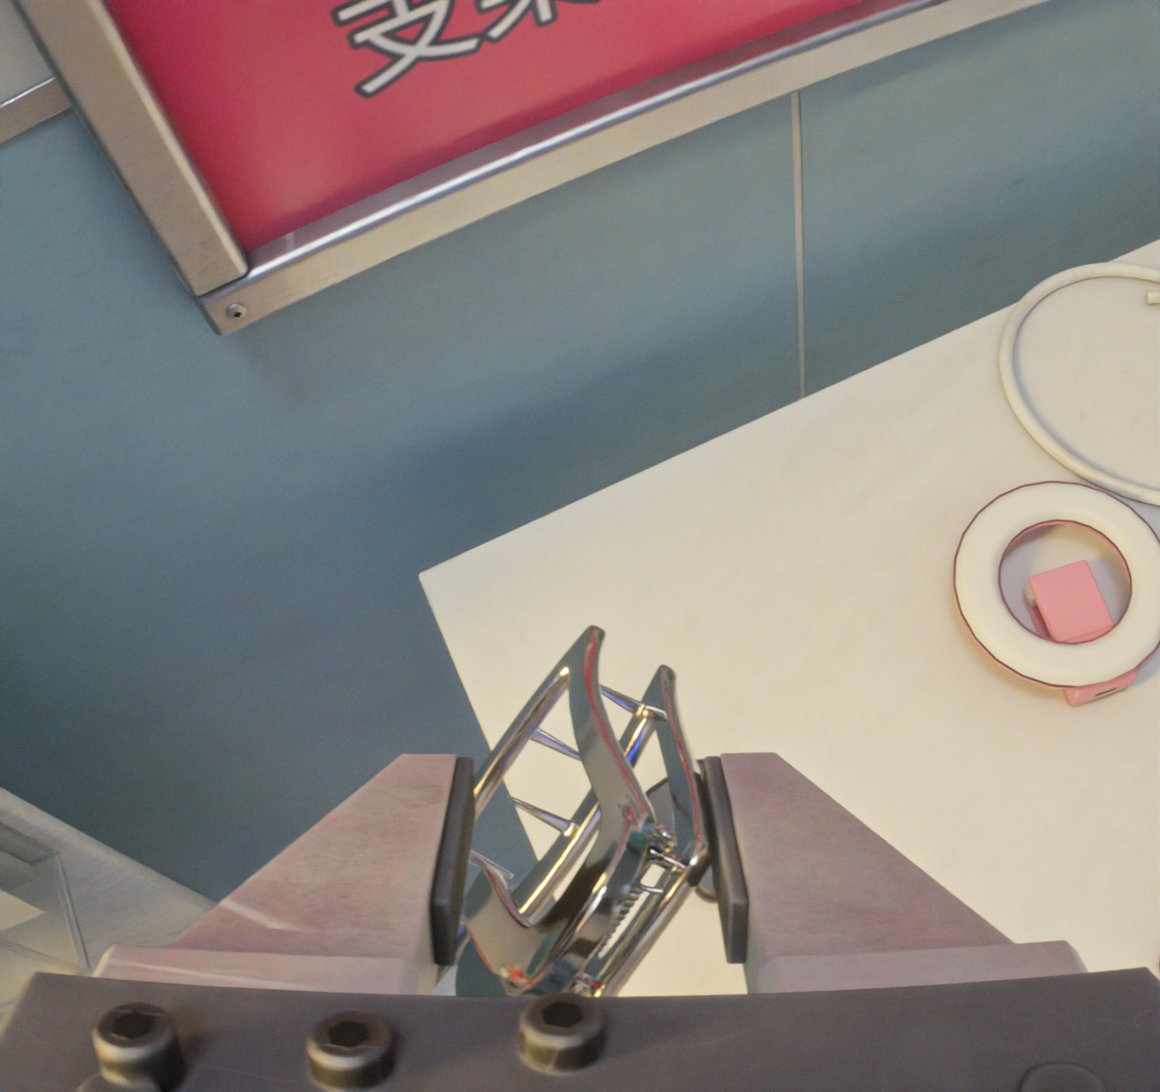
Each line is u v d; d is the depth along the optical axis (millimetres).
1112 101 525
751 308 549
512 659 494
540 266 471
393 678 694
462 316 477
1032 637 441
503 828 976
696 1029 88
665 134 416
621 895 129
